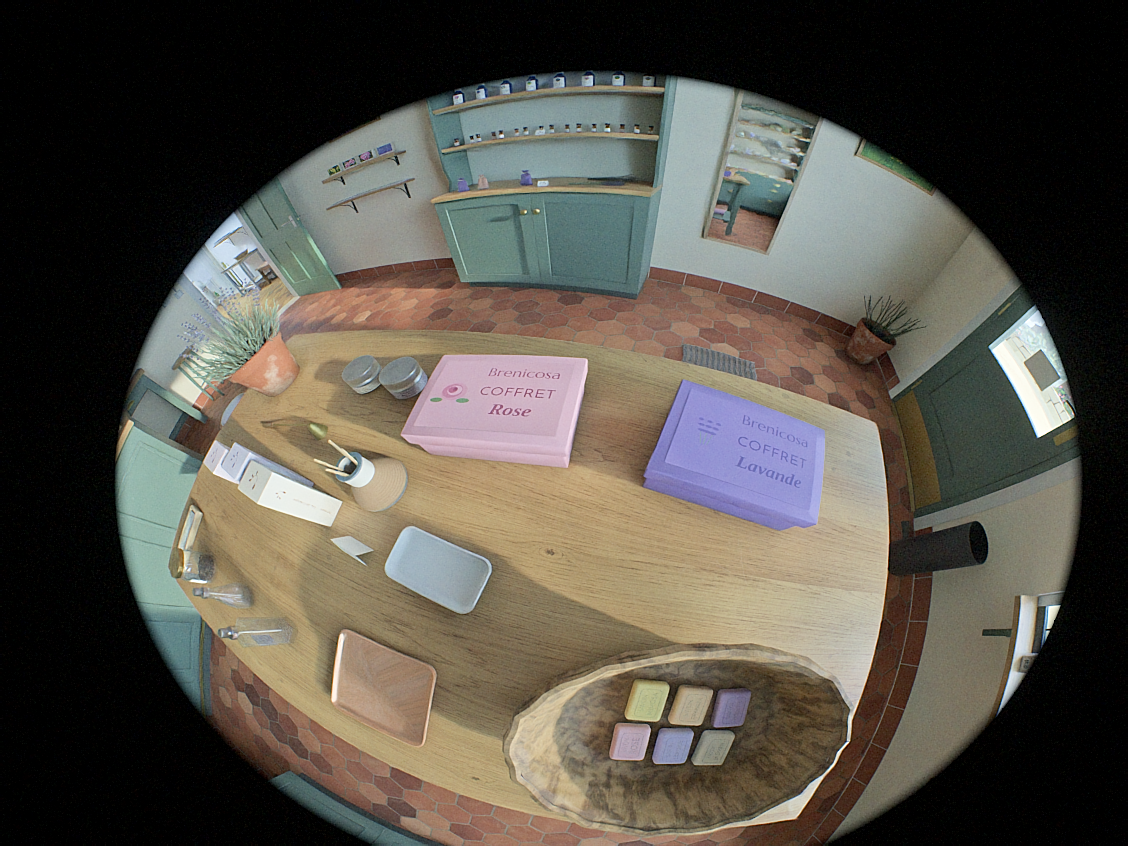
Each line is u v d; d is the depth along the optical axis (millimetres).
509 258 1457
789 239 1182
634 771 232
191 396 1288
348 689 257
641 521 365
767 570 341
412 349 481
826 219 942
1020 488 530
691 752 243
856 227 896
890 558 1040
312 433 390
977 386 778
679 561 347
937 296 924
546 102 543
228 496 358
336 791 531
